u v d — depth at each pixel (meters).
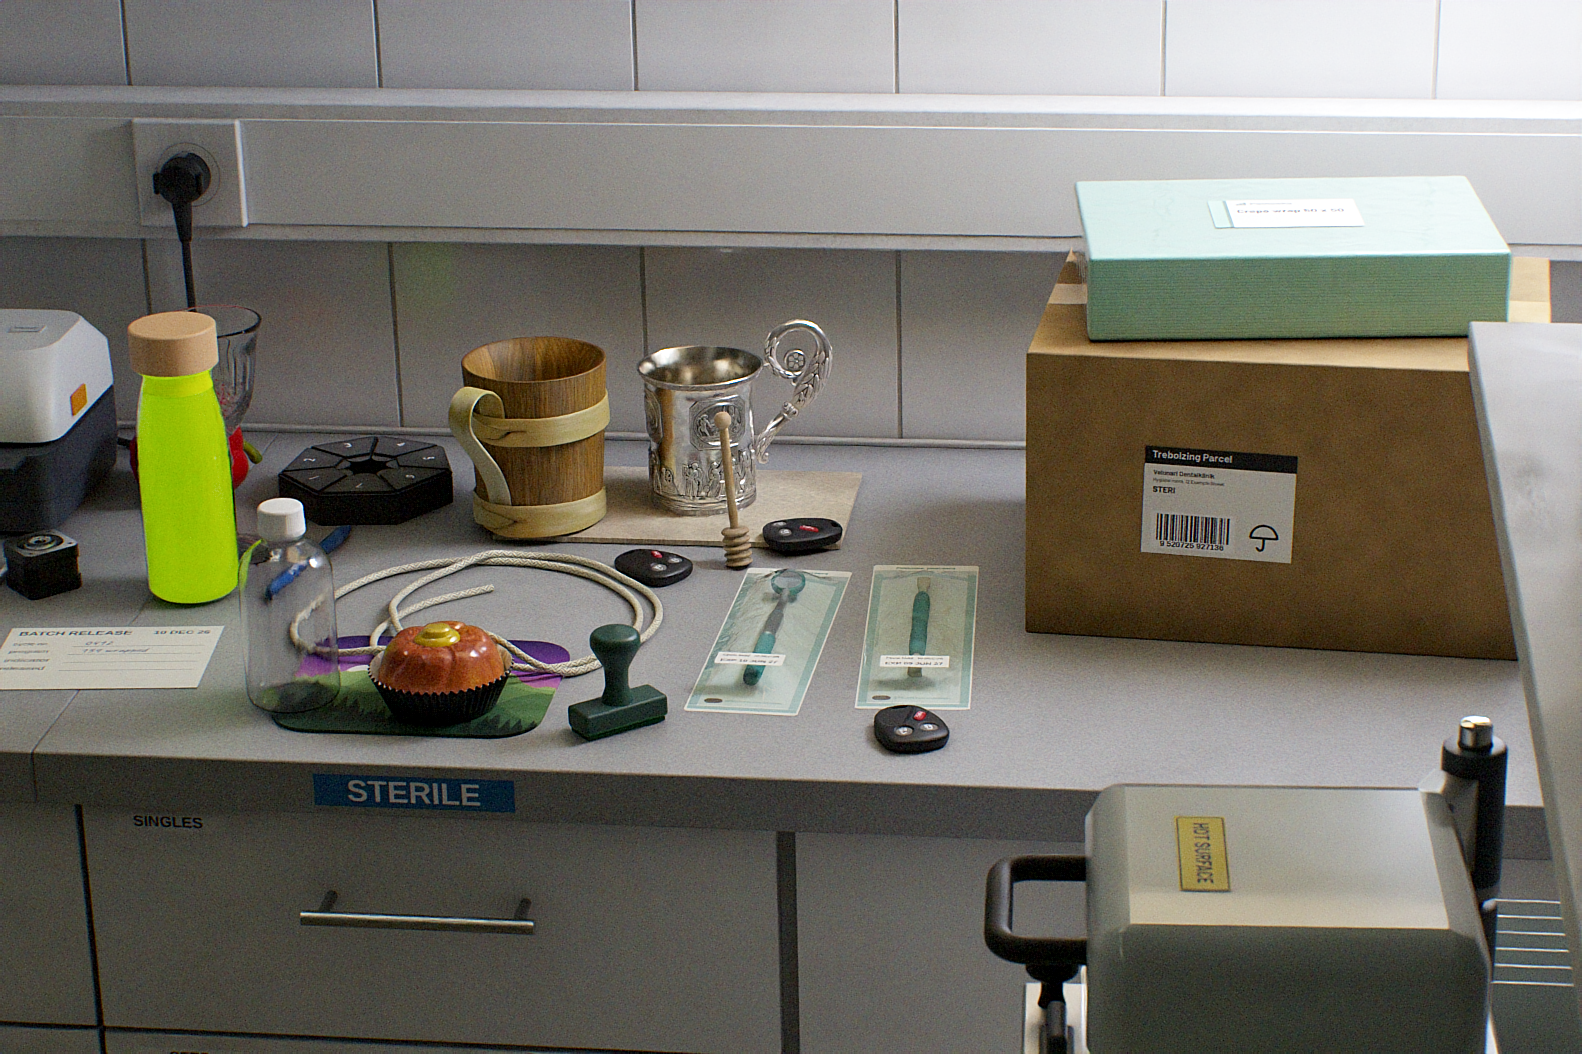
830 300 2.701
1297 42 2.583
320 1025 2.301
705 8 2.632
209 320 2.415
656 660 2.348
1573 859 1.049
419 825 2.239
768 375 2.730
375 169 2.661
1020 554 2.513
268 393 2.790
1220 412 2.294
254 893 2.273
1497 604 2.303
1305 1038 1.298
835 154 2.609
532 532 2.543
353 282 2.747
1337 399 2.275
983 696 2.281
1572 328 1.523
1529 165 2.544
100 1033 2.331
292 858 2.260
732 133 2.614
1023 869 1.392
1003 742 2.213
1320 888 1.327
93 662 2.364
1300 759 2.180
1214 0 2.580
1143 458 2.316
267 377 2.785
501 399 2.510
